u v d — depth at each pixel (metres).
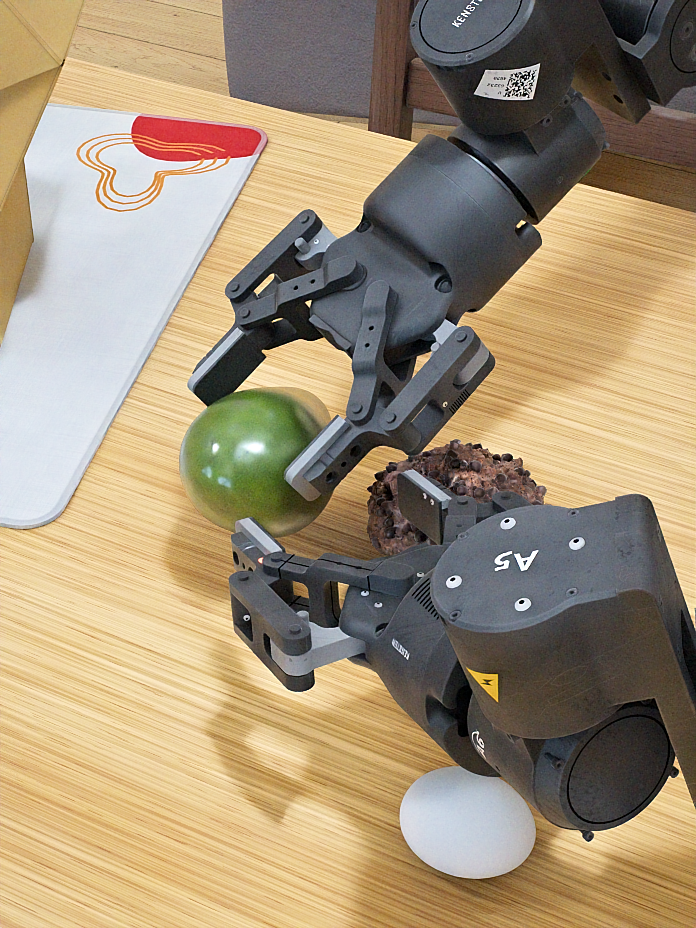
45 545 0.866
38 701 0.782
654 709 0.581
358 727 0.771
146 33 3.086
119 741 0.764
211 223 1.108
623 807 0.593
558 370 0.987
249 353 0.826
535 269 1.072
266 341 0.830
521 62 0.730
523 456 0.925
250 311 0.821
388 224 0.775
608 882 0.705
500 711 0.559
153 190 1.141
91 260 1.072
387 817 0.731
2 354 0.992
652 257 1.084
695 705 0.554
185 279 1.056
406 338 0.773
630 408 0.959
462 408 0.958
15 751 0.758
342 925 0.687
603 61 0.772
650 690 0.547
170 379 0.978
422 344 0.783
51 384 0.969
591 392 0.971
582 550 0.543
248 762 0.754
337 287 0.799
